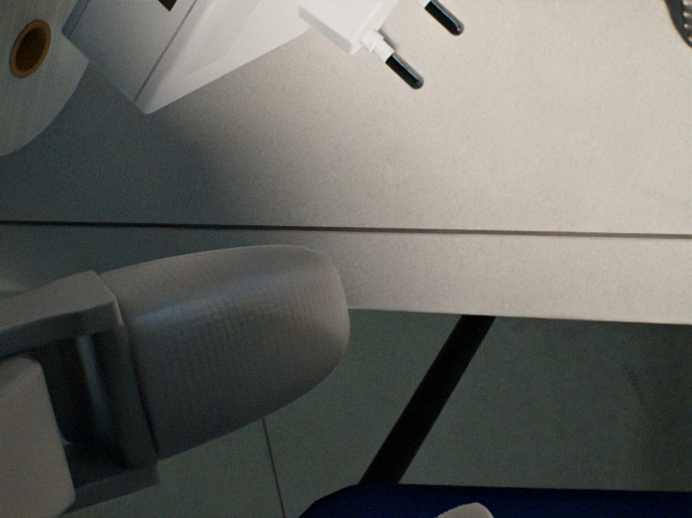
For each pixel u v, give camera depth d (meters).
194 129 0.502
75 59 0.502
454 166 0.461
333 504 1.005
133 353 0.225
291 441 1.612
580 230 0.449
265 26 0.434
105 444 0.235
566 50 0.432
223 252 0.239
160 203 0.519
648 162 0.431
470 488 0.965
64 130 0.529
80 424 0.238
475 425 1.496
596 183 0.441
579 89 0.434
